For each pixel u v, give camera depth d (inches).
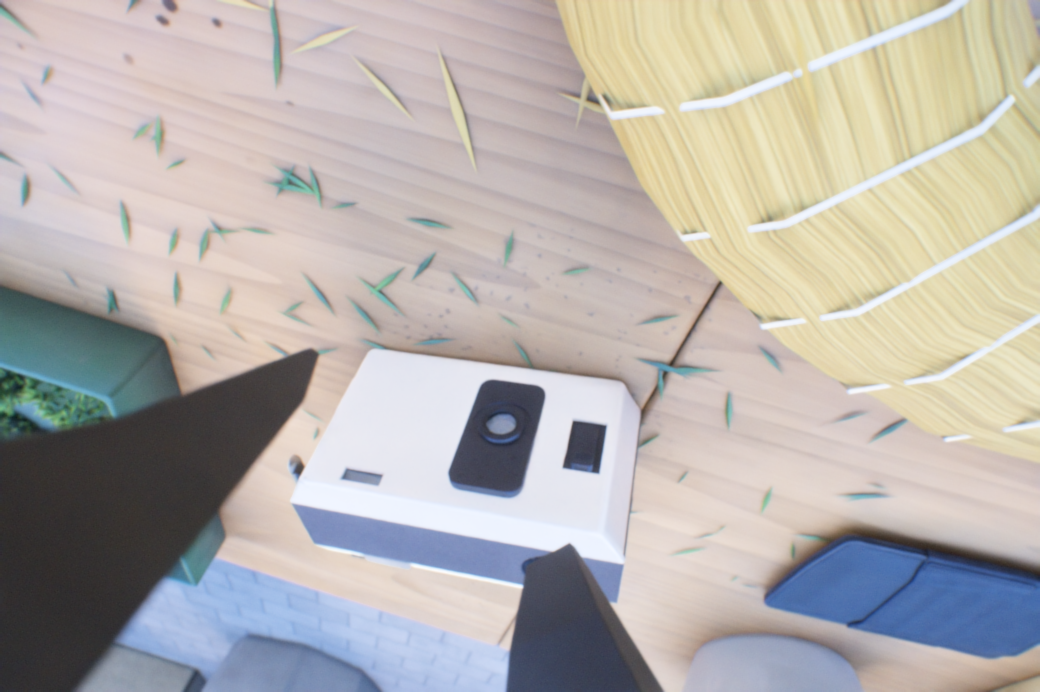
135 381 9.37
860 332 4.54
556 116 5.90
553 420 7.77
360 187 6.96
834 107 3.45
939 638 10.45
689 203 4.26
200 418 2.00
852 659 12.71
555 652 3.53
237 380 2.37
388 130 6.38
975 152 3.53
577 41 3.79
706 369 7.81
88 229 8.41
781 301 4.62
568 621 3.59
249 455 2.05
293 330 9.00
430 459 7.43
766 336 7.24
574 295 7.42
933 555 9.14
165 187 7.57
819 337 4.73
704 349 7.59
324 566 15.20
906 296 4.19
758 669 11.96
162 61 6.36
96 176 7.68
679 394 8.24
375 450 7.55
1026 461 7.75
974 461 7.95
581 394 8.05
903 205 3.78
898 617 10.24
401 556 8.17
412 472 7.31
